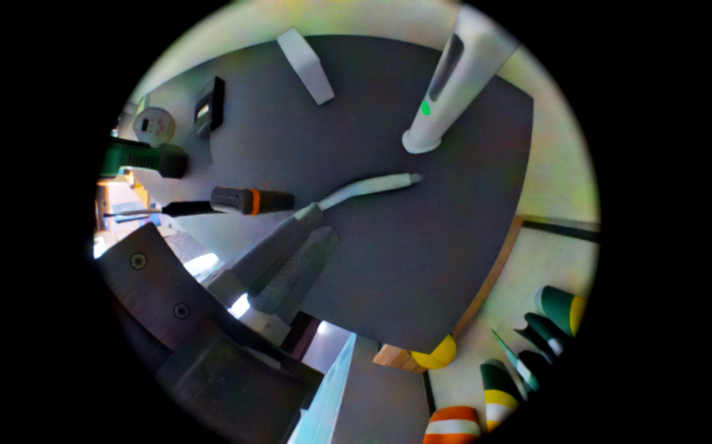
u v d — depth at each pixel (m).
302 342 0.667
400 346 0.177
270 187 0.182
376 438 0.319
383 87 0.139
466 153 0.133
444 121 0.083
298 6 0.090
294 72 0.155
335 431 0.333
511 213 0.129
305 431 0.632
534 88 0.083
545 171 0.197
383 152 0.151
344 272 0.177
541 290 0.254
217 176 0.201
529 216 0.461
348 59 0.140
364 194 0.161
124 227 1.338
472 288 0.149
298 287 0.072
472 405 0.293
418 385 0.616
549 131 0.117
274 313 0.058
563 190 0.193
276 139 0.172
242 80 0.171
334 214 0.170
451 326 0.160
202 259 1.121
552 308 0.187
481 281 0.146
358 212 0.165
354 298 0.179
